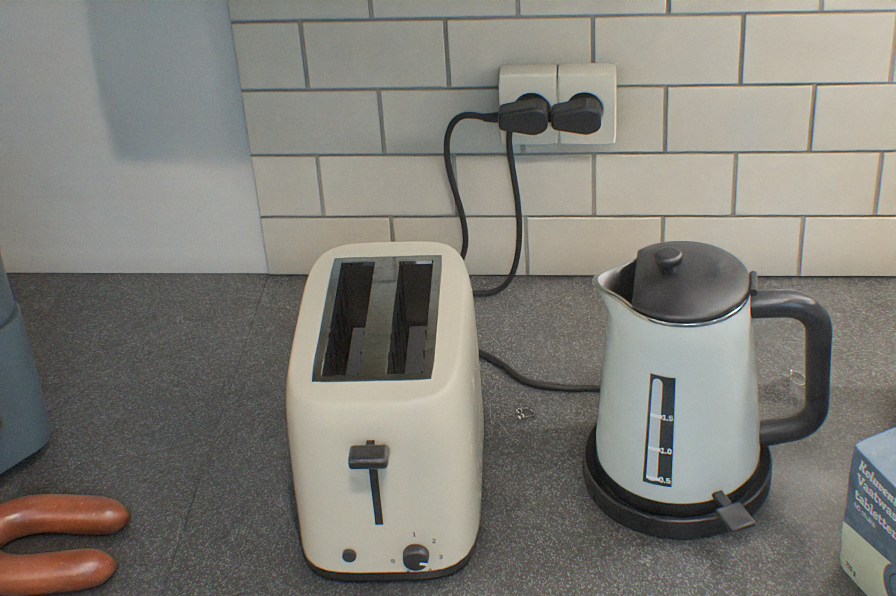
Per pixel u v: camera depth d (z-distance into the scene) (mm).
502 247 1678
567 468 1432
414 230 1676
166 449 1490
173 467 1467
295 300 1687
